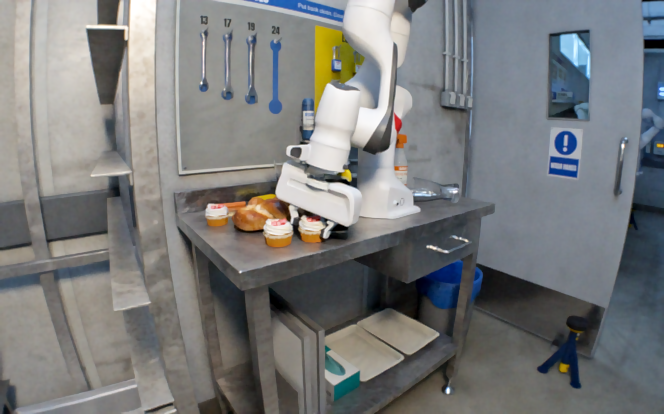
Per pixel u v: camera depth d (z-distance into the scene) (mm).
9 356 706
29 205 661
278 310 981
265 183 1158
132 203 886
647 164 4883
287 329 919
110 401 804
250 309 659
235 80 1026
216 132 1021
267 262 622
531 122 1651
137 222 271
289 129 1187
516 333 1786
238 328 1213
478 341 1743
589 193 1433
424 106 1669
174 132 951
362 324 1467
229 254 658
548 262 1657
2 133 642
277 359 1015
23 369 735
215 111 1005
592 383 1282
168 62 895
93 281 861
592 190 1418
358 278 1579
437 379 1462
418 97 1627
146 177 268
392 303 1791
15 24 555
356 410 978
